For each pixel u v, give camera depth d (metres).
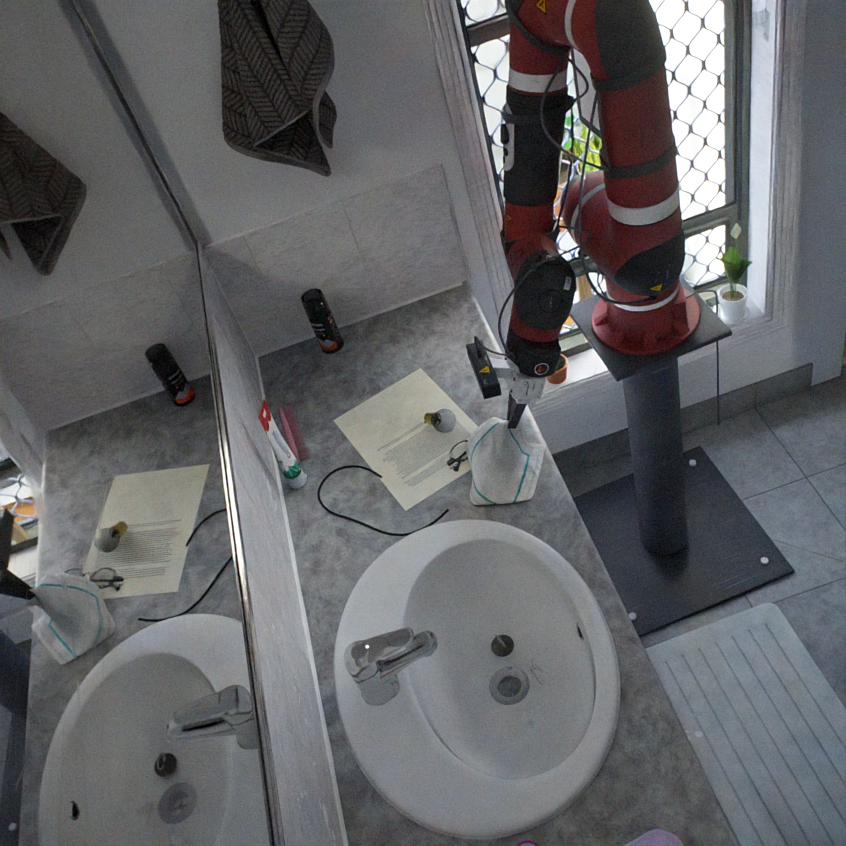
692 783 1.251
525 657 1.559
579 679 1.482
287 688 1.299
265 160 1.715
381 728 1.393
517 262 1.478
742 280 2.419
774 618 2.186
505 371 1.539
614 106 1.248
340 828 1.317
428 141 1.831
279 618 1.405
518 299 1.453
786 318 2.393
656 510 2.229
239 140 1.677
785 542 2.321
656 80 1.239
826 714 2.012
